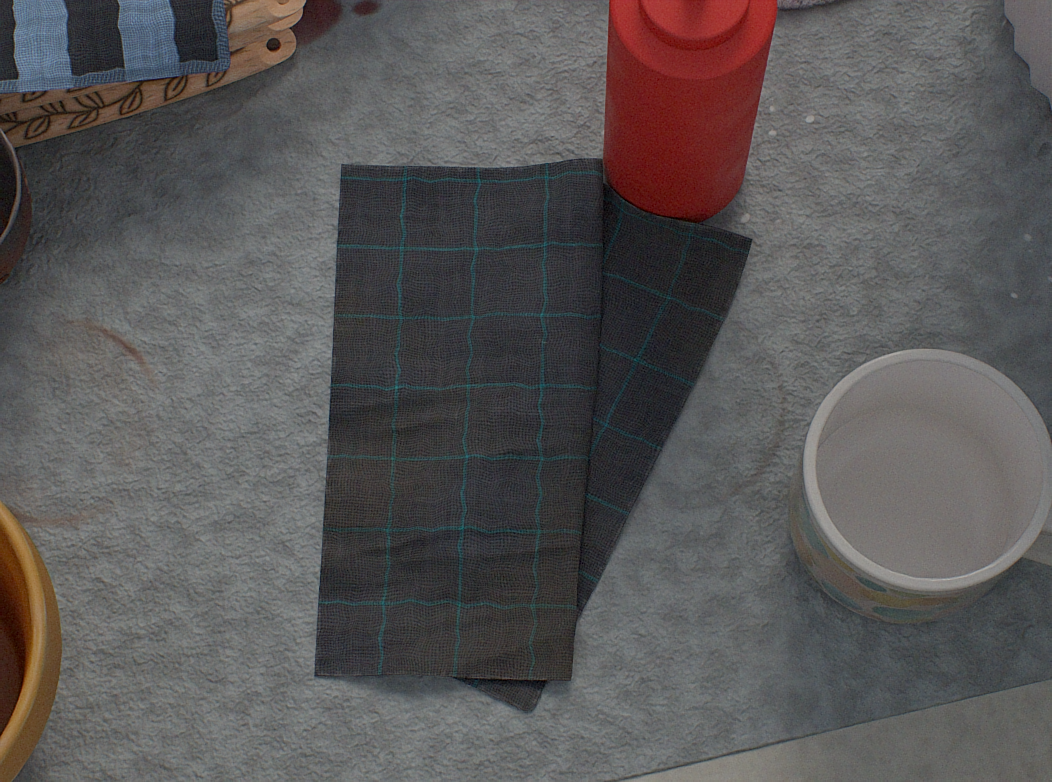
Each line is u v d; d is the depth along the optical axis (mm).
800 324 980
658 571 955
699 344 976
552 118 1002
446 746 939
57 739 940
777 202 993
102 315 982
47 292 985
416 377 974
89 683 945
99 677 946
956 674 945
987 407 911
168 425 971
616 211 986
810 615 951
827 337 979
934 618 928
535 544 952
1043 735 940
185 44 952
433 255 987
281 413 972
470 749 938
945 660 946
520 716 941
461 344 974
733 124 894
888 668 945
